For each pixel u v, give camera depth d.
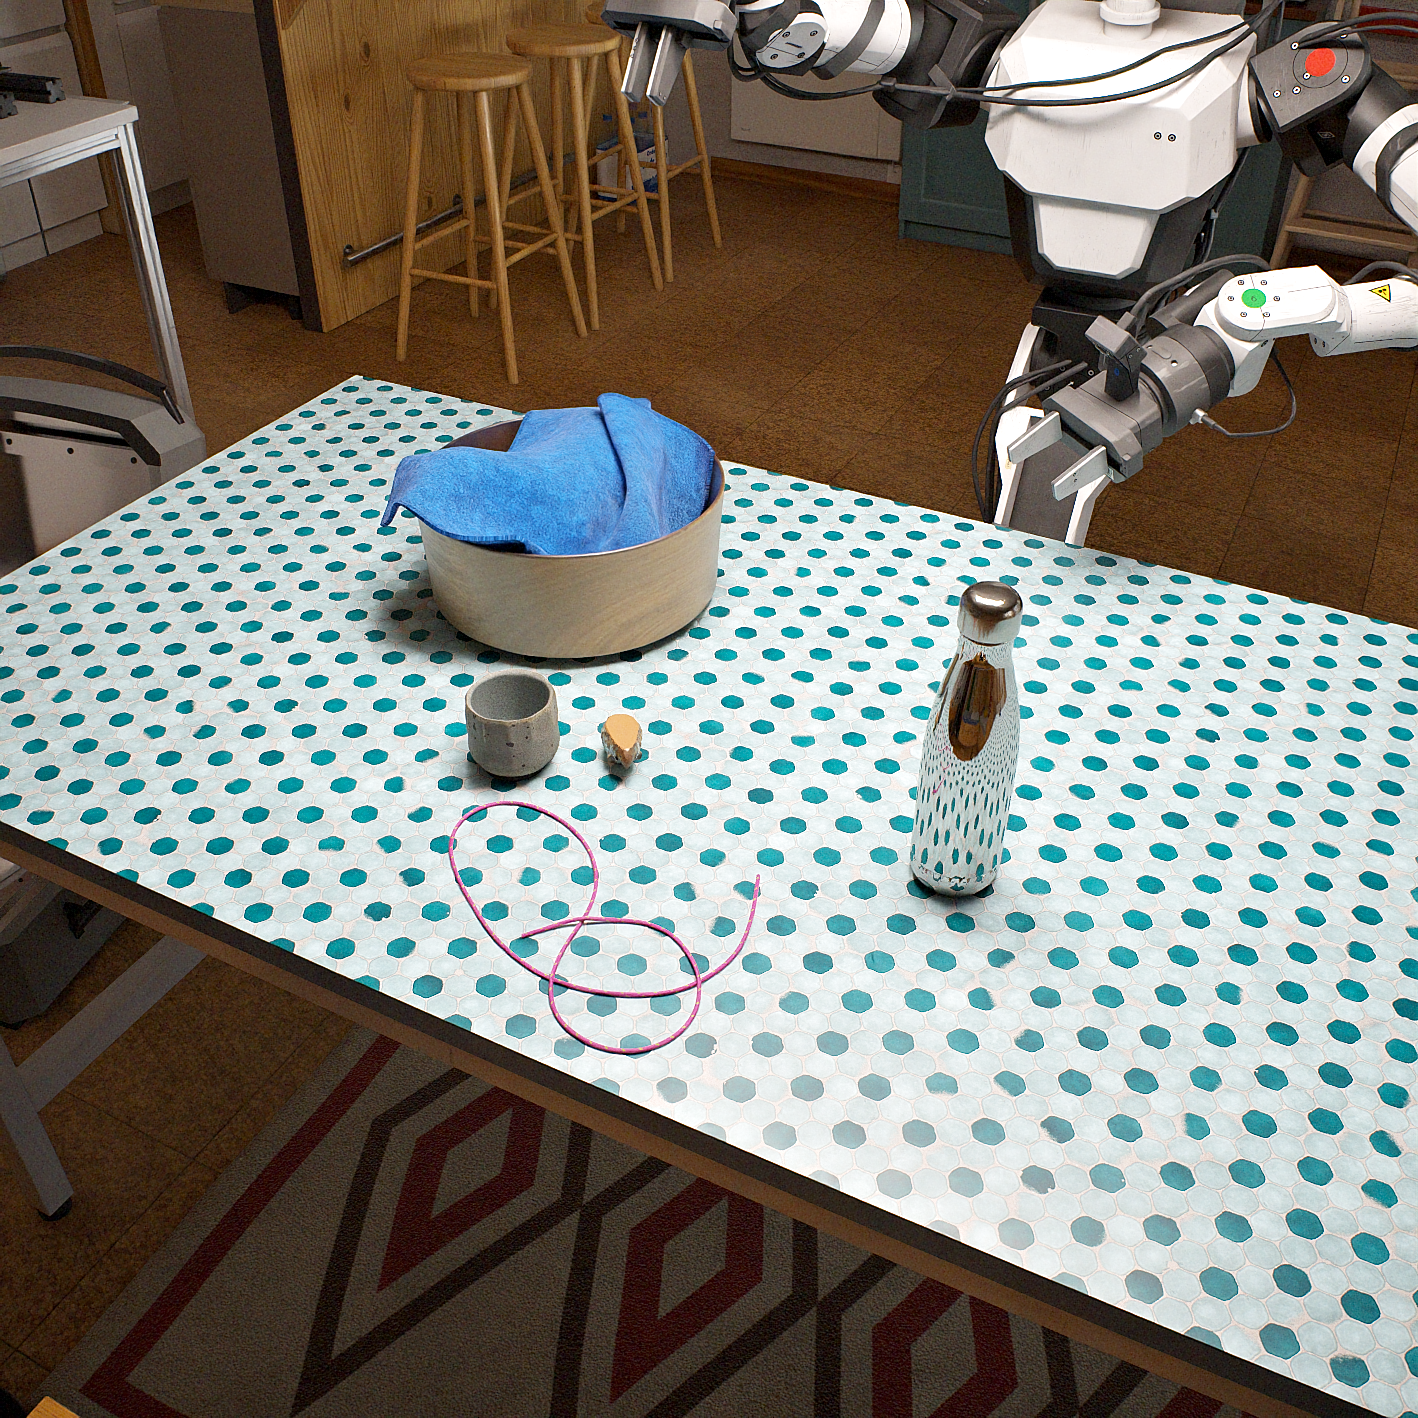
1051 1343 1.600
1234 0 1.547
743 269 4.489
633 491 1.330
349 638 1.360
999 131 1.563
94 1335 1.595
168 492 1.600
